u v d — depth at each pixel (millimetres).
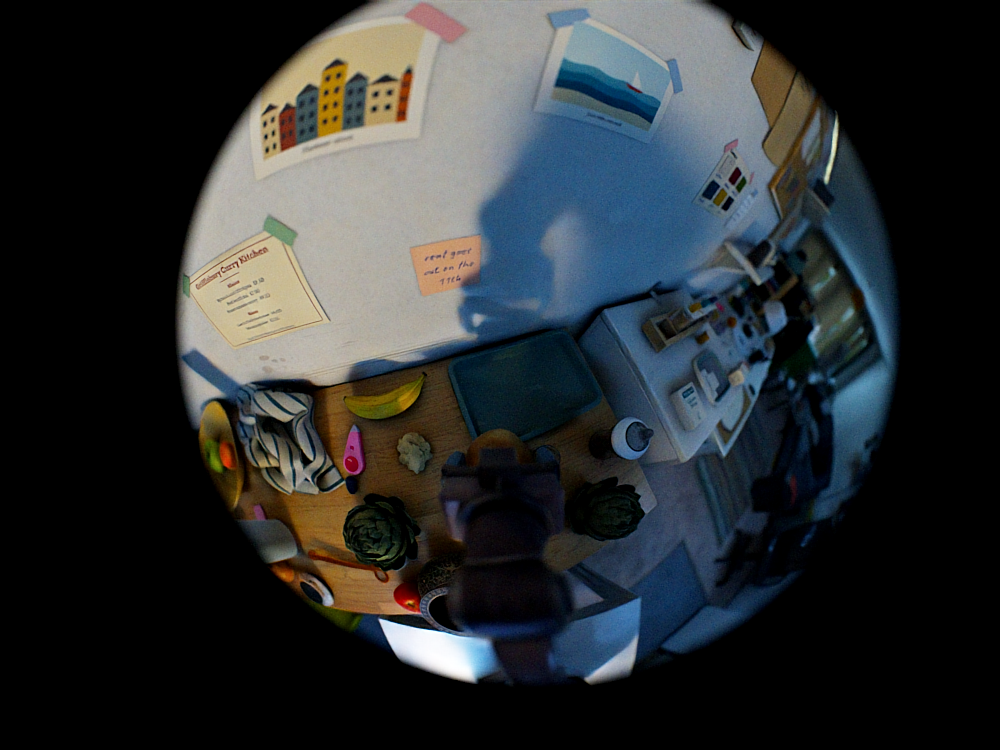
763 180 318
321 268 154
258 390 171
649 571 768
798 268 993
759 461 1424
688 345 524
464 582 52
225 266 58
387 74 61
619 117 155
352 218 140
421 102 93
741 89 104
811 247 1984
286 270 125
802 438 1267
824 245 1675
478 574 59
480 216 209
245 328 115
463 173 162
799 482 862
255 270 95
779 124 144
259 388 174
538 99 124
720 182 287
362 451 270
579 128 160
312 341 213
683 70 100
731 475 1289
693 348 524
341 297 196
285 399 203
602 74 110
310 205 104
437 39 53
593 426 422
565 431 403
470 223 211
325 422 269
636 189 254
